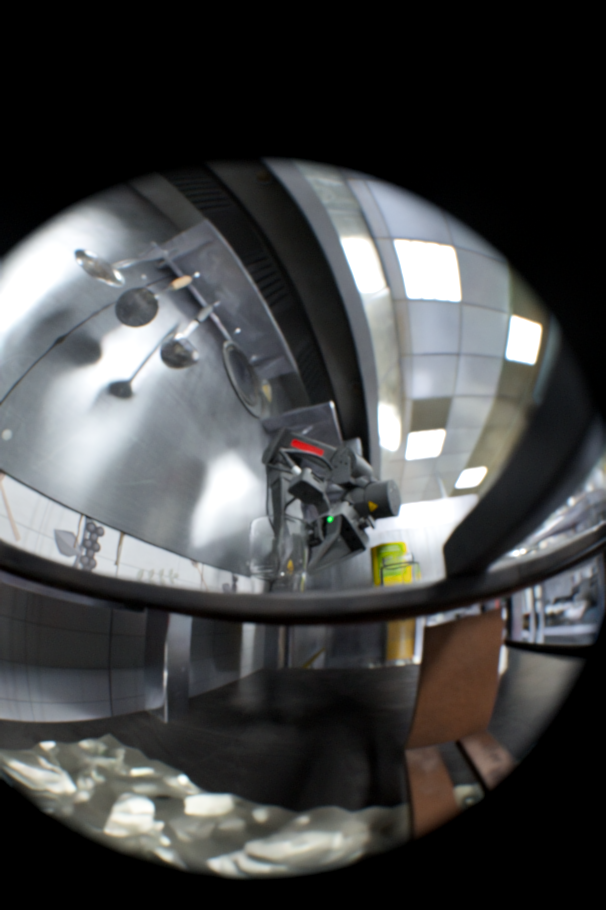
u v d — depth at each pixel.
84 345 0.218
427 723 0.069
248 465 0.734
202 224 0.225
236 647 0.527
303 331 1.257
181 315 0.452
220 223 0.406
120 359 0.293
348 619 0.121
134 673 0.260
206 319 0.579
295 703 0.251
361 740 0.127
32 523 0.176
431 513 0.493
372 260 0.629
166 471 0.401
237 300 0.531
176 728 0.157
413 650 1.008
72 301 0.163
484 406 1.537
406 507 0.535
